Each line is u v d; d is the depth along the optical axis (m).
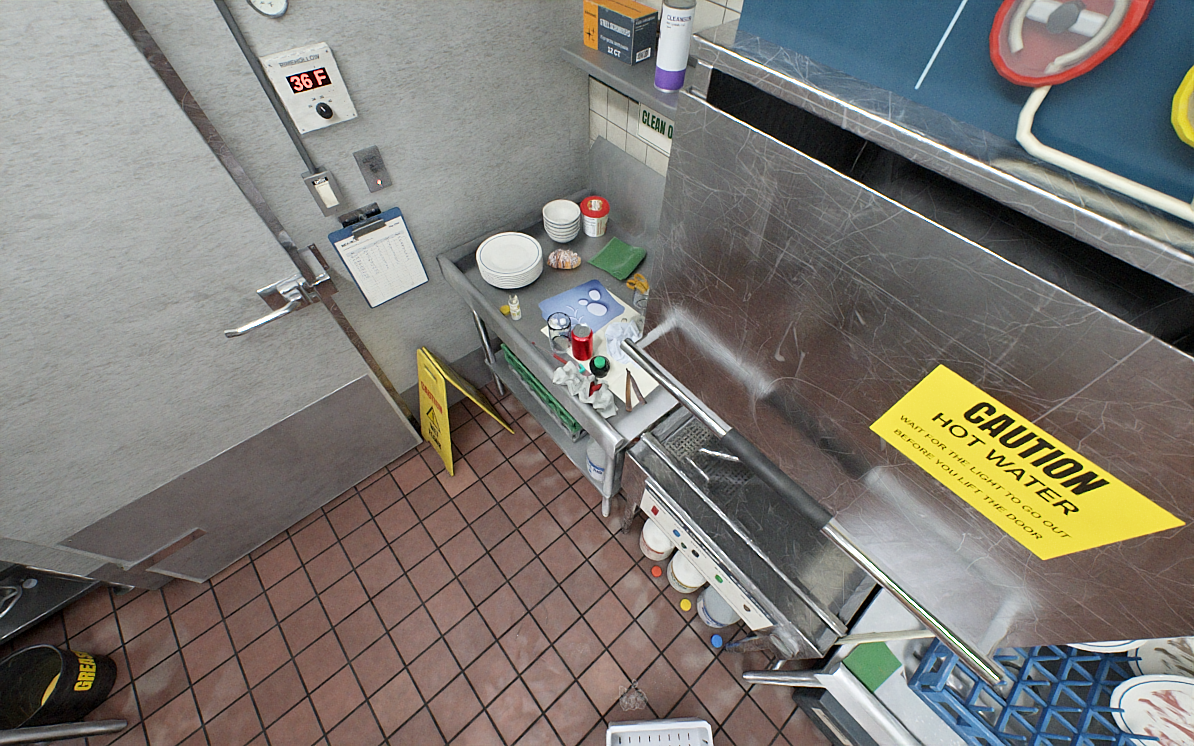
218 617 1.721
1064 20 0.277
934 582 0.588
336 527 1.926
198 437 1.359
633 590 1.831
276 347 1.339
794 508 0.619
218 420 1.367
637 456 1.356
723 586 1.212
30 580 1.628
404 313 1.704
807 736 1.586
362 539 1.902
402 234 1.463
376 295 1.546
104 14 0.750
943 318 0.397
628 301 1.560
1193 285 0.276
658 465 1.342
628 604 1.802
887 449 0.527
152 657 1.642
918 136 0.342
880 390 0.489
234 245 1.095
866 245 0.414
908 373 0.452
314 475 1.800
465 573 1.843
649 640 1.734
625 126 1.572
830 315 0.486
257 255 1.143
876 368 0.478
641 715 1.601
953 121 0.354
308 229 1.280
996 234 0.873
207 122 0.993
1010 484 0.433
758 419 0.690
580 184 1.885
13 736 1.226
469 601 1.785
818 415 0.584
